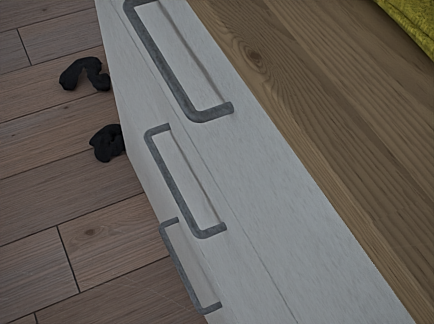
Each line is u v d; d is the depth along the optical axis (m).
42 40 1.559
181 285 1.115
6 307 1.080
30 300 1.090
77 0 1.672
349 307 0.351
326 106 0.322
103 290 1.105
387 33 0.363
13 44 1.547
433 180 0.291
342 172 0.293
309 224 0.364
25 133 1.350
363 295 0.325
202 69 0.461
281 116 0.328
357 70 0.341
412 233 0.271
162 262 1.145
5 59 1.509
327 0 0.384
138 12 0.605
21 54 1.522
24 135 1.347
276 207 0.413
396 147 0.304
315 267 0.382
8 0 1.667
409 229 0.273
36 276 1.121
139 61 0.699
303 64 0.344
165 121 0.682
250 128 0.403
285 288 0.466
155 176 0.925
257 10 0.376
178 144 0.660
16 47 1.539
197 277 0.895
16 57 1.515
